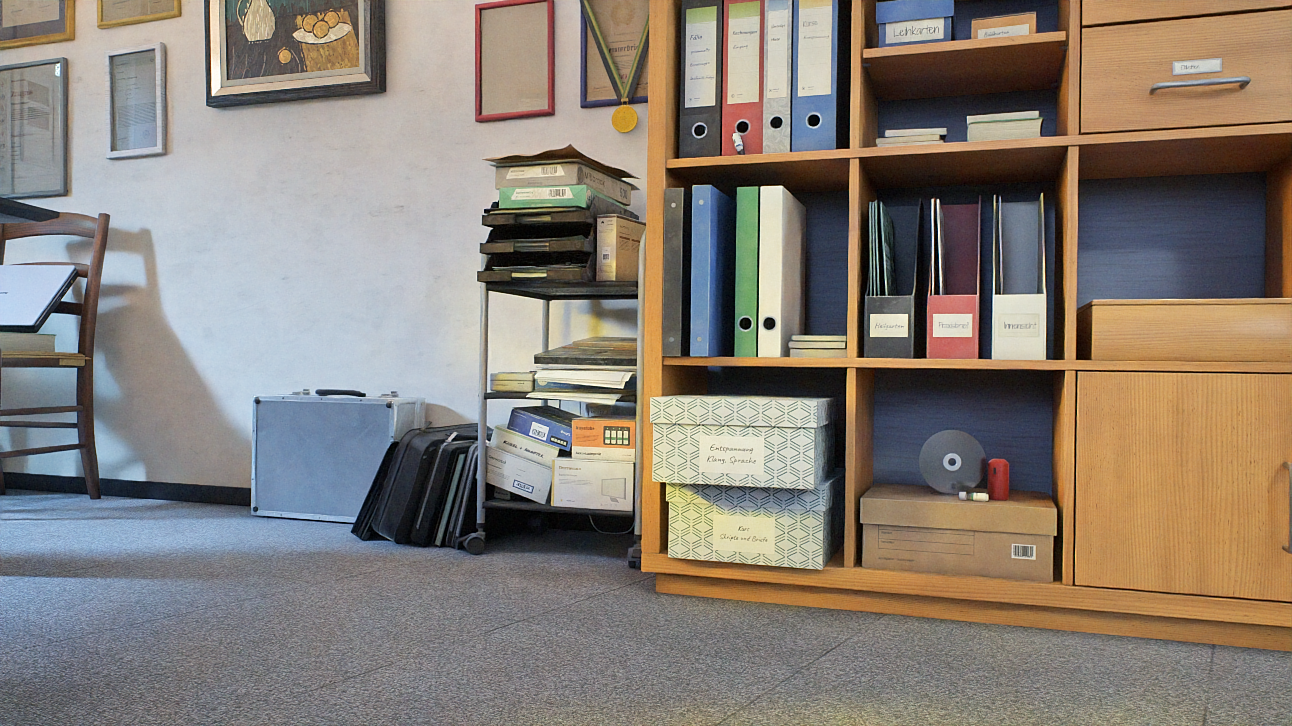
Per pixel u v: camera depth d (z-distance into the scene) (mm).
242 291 3008
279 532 2528
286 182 2958
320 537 2463
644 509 1889
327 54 2879
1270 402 1551
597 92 2621
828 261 2125
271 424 2757
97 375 3197
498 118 2708
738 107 1883
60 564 2090
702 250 1824
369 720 1198
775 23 1844
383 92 2846
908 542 1751
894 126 2082
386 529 2344
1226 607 1565
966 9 2037
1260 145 1635
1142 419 1611
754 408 1710
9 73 3322
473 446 2329
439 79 2789
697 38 1913
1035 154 1726
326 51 2880
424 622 1660
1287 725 1228
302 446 2722
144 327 3134
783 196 1833
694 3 1916
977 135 1736
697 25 1914
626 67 2593
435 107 2793
